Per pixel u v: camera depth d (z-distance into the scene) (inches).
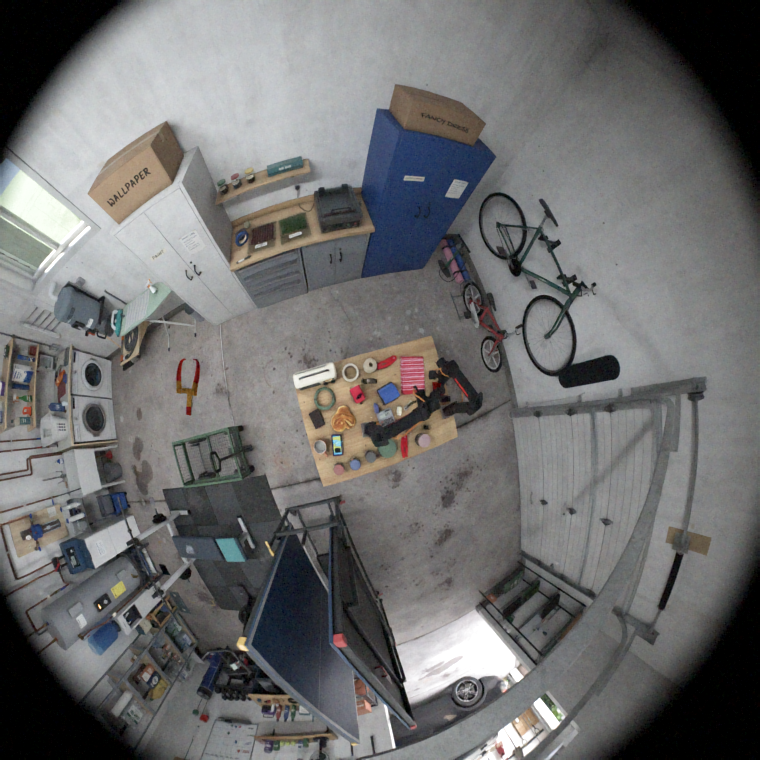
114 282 35.49
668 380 19.96
